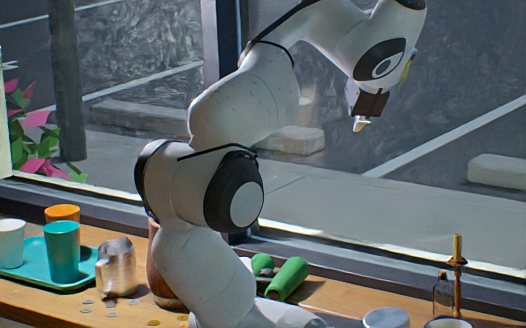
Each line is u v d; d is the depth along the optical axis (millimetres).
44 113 4166
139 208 3209
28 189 3398
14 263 2899
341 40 2110
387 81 2230
